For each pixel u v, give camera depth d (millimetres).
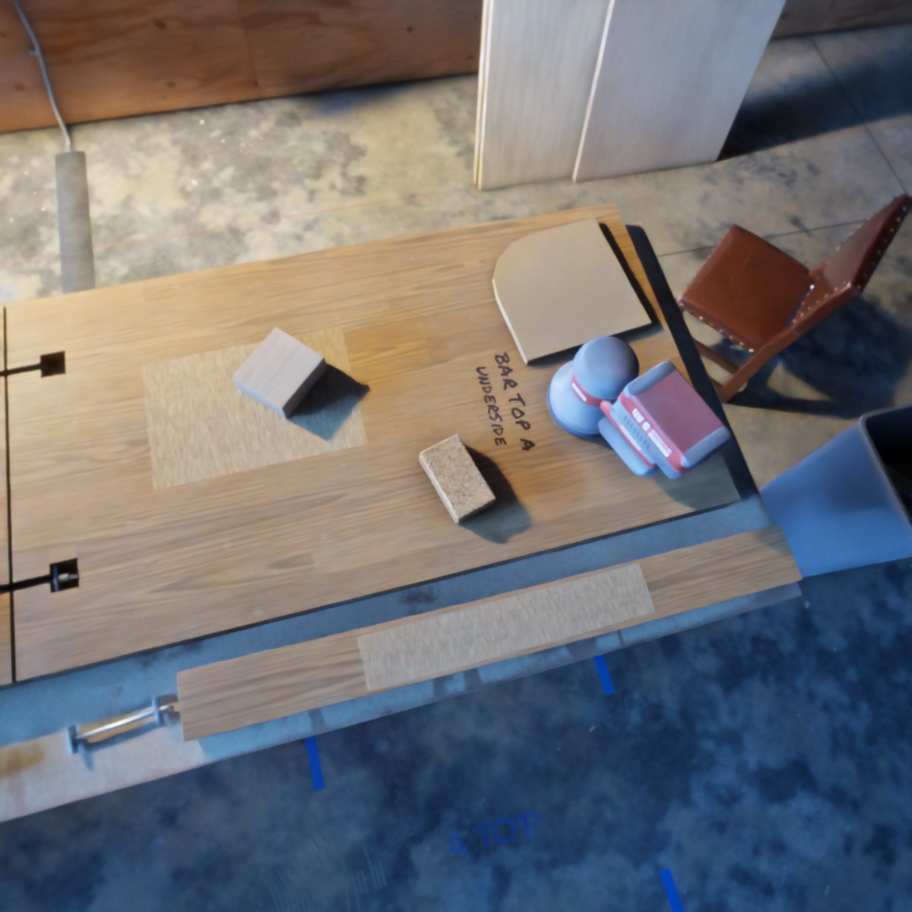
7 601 777
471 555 841
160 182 2017
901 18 2546
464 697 1548
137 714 783
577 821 1471
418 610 854
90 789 751
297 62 2068
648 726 1556
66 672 782
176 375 898
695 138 2108
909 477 1586
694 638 1640
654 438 748
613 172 2145
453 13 2048
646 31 1733
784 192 2205
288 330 938
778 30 2446
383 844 1425
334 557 827
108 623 777
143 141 2070
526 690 1565
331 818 1435
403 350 940
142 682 797
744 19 1778
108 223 1948
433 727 1519
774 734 1571
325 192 2051
